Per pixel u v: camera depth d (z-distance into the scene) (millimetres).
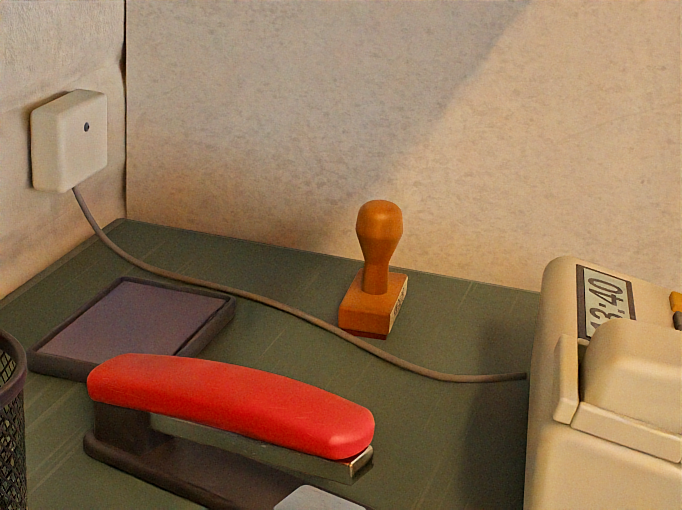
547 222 801
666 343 499
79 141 757
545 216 800
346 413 513
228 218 869
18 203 748
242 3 812
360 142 820
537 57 767
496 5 763
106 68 840
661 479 484
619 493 489
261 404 517
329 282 780
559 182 790
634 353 486
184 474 555
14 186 741
